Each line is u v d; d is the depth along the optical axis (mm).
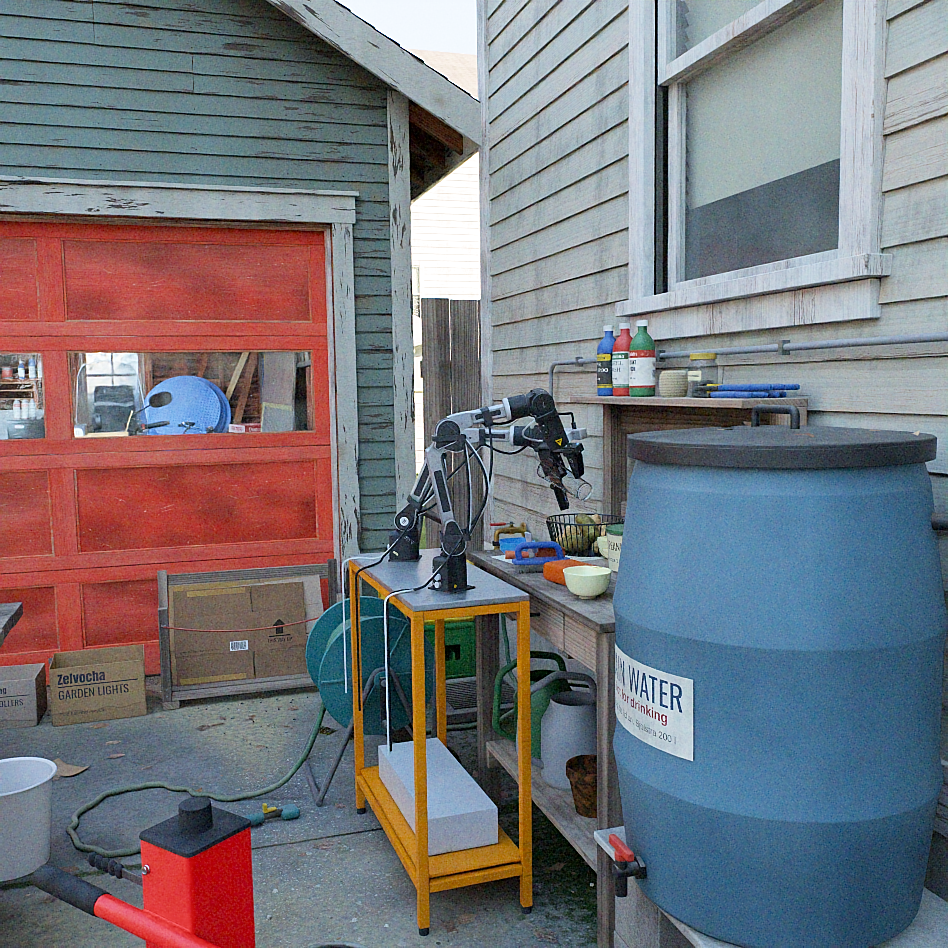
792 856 1521
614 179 3143
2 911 2486
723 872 1572
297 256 4534
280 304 4529
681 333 2724
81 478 4334
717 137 2784
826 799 1503
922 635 1523
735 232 3341
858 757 1501
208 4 4202
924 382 1885
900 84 1916
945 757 1869
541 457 2765
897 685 1510
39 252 4192
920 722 1548
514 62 3976
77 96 4080
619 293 3137
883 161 1967
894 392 1962
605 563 2736
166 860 749
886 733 1511
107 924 2418
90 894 794
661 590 1609
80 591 4368
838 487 1487
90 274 4271
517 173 3999
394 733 2996
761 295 2352
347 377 4502
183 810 764
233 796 3120
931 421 1877
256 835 2886
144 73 4153
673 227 2897
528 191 3891
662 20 2836
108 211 4128
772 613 1491
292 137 4354
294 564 4645
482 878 2382
